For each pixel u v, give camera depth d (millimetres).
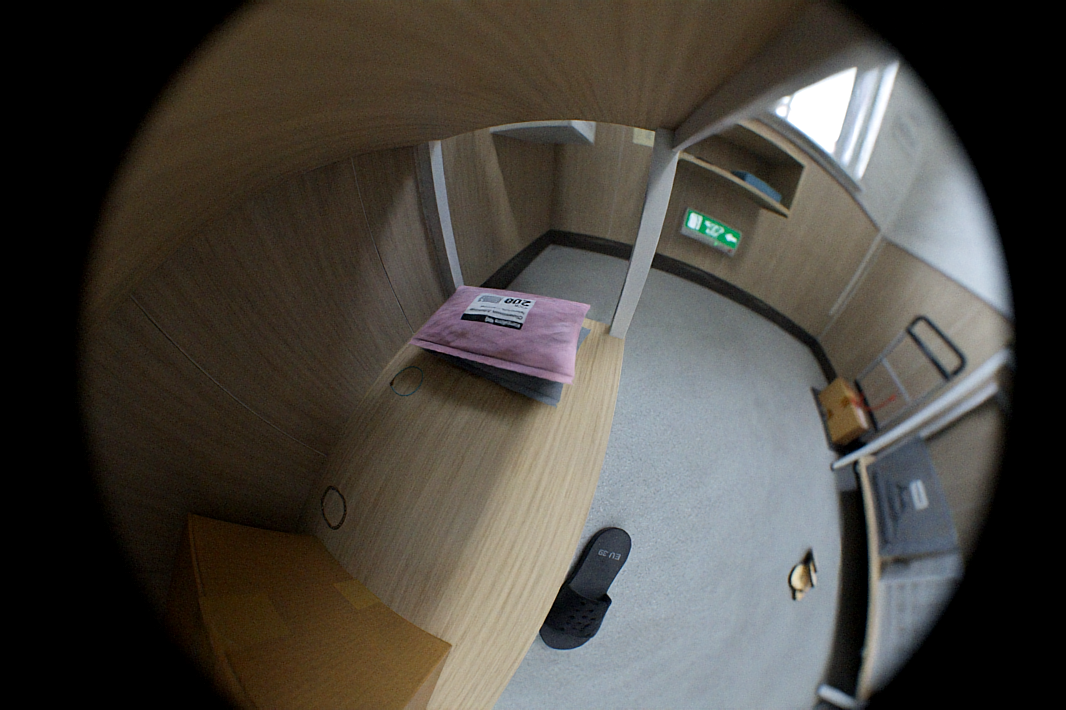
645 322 618
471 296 318
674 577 192
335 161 86
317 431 186
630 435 390
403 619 76
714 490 294
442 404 285
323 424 198
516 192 534
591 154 588
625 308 328
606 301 678
